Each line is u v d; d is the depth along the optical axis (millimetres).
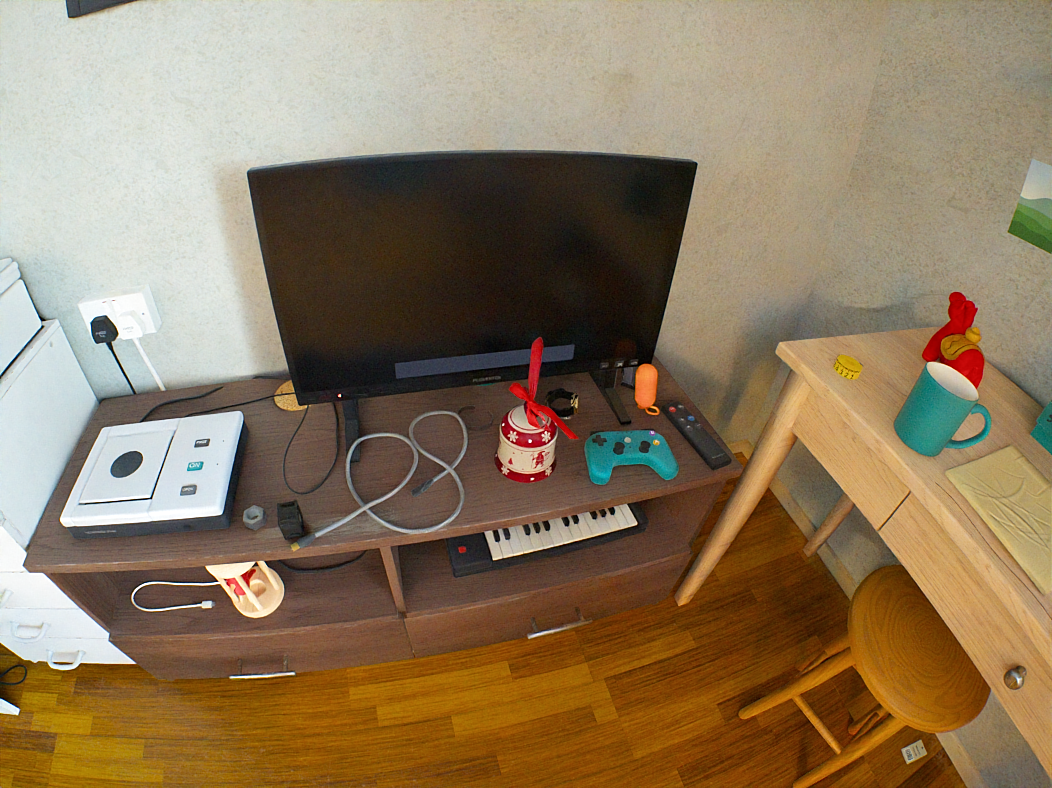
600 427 827
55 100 500
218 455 649
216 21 527
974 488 415
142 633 672
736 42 721
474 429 804
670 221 701
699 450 771
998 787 544
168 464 625
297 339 670
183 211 687
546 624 948
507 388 901
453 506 679
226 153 655
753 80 775
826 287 1105
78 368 748
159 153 617
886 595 618
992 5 485
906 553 483
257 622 733
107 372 811
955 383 464
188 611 725
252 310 834
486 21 634
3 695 675
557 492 709
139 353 811
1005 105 538
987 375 642
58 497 606
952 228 724
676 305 1081
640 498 722
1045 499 393
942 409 434
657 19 677
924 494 435
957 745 665
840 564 1104
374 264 633
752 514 1313
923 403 457
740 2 672
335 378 729
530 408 684
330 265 617
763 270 1079
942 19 594
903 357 663
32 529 553
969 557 371
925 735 736
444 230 629
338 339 689
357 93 659
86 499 550
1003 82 525
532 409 677
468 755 801
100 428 743
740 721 843
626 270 739
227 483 623
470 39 647
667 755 797
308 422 800
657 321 819
